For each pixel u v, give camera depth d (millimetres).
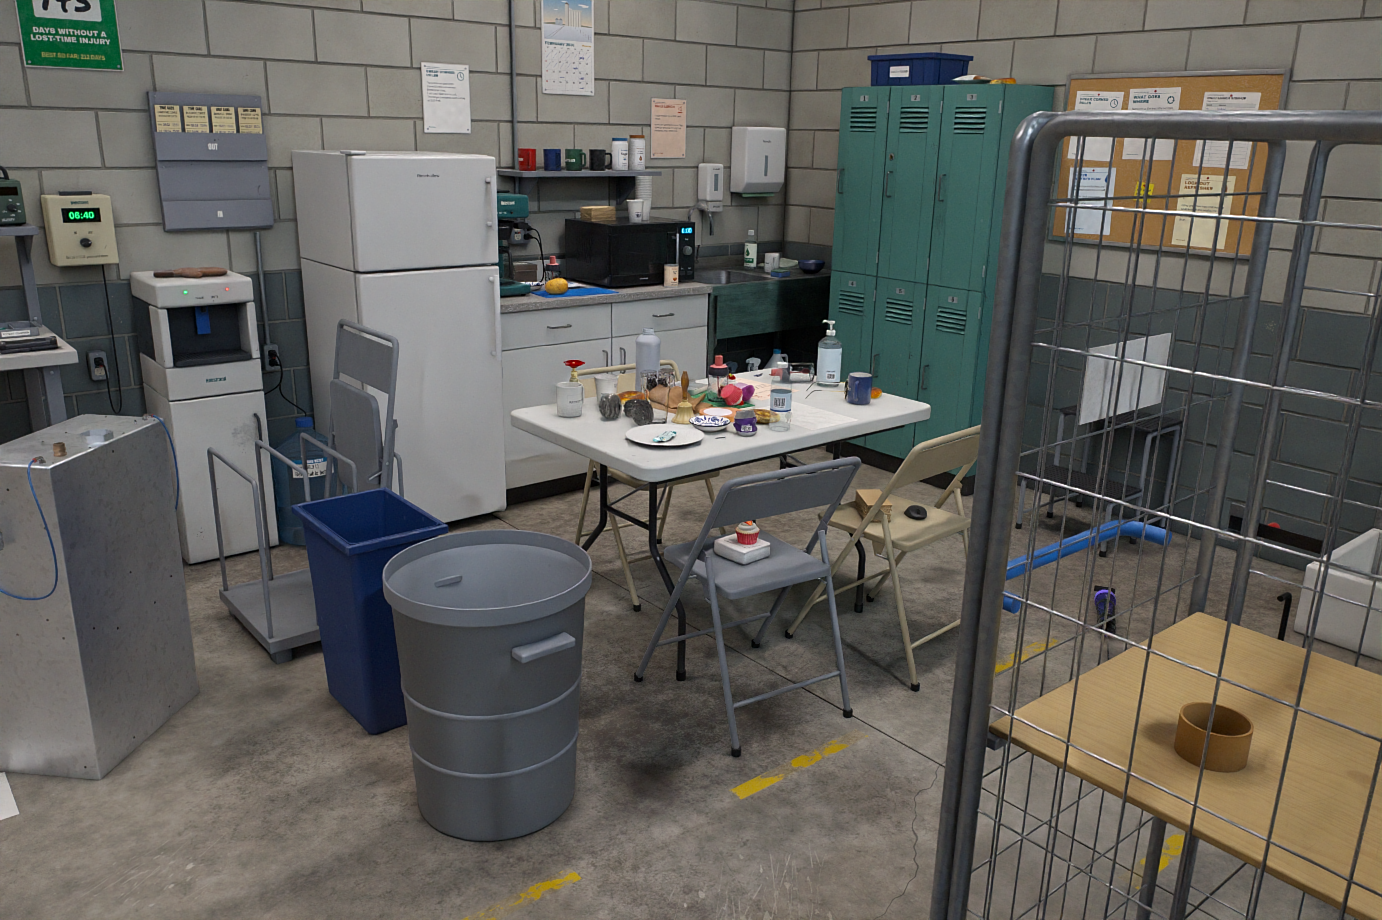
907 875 2416
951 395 4907
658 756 2854
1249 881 2424
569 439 3127
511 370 4487
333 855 2436
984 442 1231
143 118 3903
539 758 2466
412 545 2599
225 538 4045
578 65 4992
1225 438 1652
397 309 4024
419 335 4107
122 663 2754
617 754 2858
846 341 5351
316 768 2764
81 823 2526
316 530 2845
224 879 2351
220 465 3967
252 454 4034
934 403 4991
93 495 2606
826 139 5730
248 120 4095
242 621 3433
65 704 2635
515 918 2255
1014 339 1178
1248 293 1587
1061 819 2629
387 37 4398
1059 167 4696
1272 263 4101
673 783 2737
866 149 5043
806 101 5793
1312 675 1506
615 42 5094
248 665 3279
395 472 4181
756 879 2391
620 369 3943
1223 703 1425
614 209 5023
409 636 2362
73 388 3968
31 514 2489
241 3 4020
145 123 3911
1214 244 1004
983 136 4543
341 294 4066
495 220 4130
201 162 4034
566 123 5036
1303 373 4082
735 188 5724
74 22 3695
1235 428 1646
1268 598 3946
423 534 2815
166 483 2901
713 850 2485
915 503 3539
